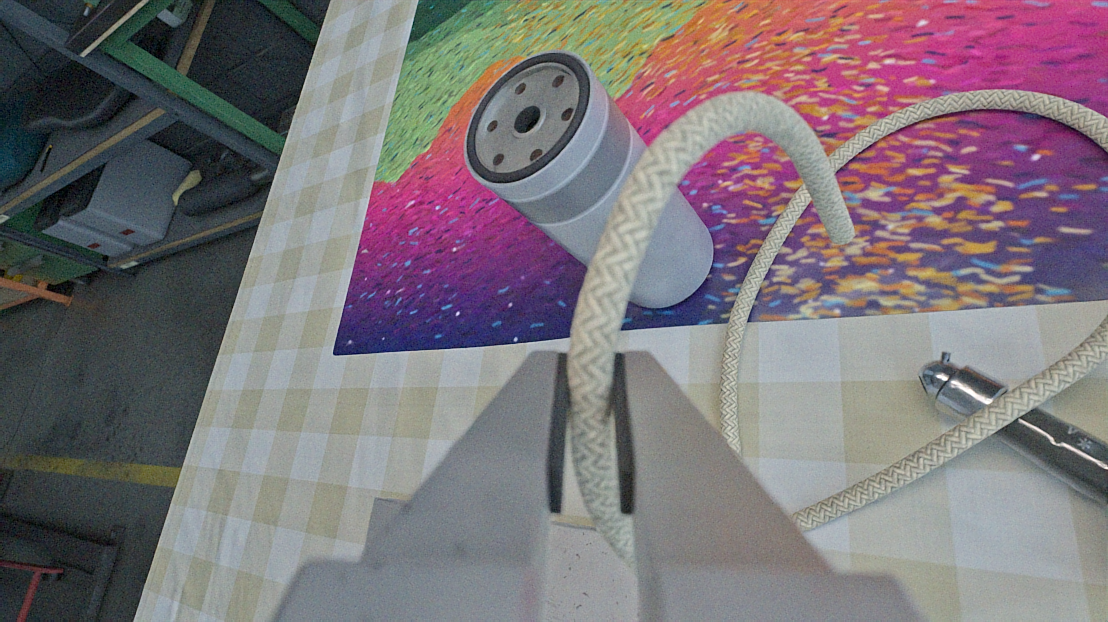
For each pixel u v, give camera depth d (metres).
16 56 2.207
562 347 0.324
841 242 0.188
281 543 0.397
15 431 3.199
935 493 0.210
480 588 0.053
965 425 0.192
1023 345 0.210
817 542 0.225
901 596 0.051
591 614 0.247
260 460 0.443
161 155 2.607
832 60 0.292
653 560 0.059
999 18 0.254
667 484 0.070
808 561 0.058
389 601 0.052
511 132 0.206
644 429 0.081
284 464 0.425
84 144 1.908
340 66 0.605
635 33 0.377
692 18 0.354
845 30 0.293
